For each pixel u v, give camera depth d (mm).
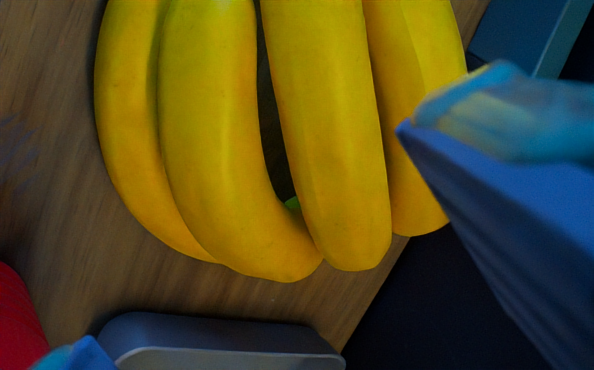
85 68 251
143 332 310
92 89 258
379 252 258
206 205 228
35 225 278
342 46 200
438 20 216
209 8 205
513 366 335
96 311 320
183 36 208
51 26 235
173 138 220
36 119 252
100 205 289
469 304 368
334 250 250
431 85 221
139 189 254
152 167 248
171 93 214
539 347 53
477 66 330
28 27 231
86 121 264
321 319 404
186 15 208
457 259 380
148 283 326
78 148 269
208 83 208
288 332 374
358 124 211
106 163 252
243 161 222
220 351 324
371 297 415
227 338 339
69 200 280
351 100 207
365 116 213
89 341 68
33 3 227
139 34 222
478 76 55
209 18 205
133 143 242
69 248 293
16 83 240
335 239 242
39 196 271
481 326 358
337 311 407
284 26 200
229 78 209
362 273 398
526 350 330
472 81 54
